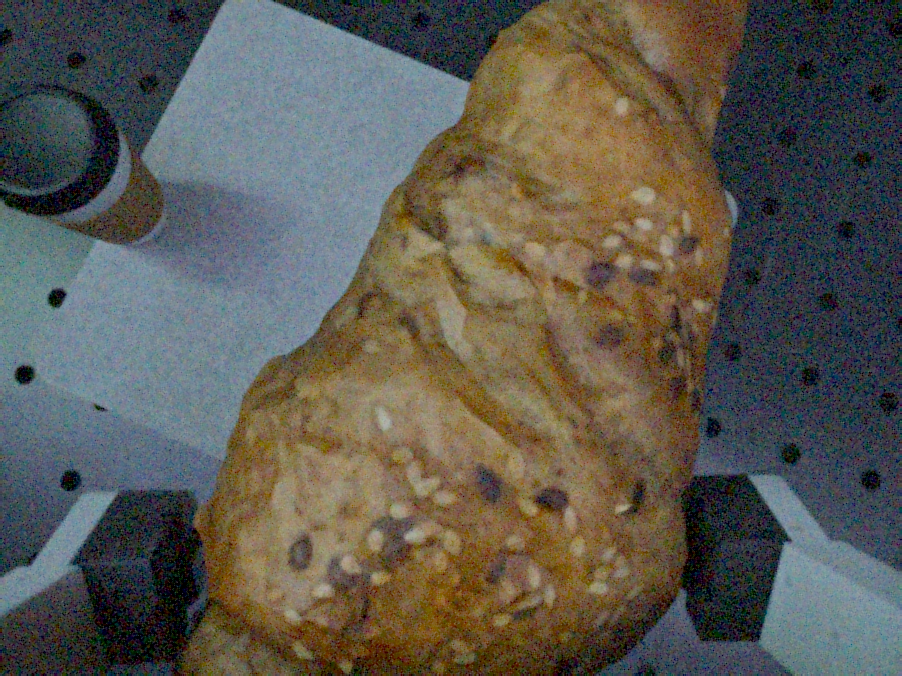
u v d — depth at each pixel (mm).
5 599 79
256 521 79
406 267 83
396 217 87
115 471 412
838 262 443
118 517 93
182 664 90
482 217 81
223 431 415
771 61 463
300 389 83
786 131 461
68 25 454
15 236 432
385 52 455
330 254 433
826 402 430
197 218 434
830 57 465
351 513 74
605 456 76
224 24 455
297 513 77
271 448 81
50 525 407
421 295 80
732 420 426
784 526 91
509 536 73
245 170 440
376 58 454
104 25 455
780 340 435
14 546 404
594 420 77
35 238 432
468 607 74
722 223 88
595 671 85
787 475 422
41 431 415
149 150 440
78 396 418
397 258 84
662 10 89
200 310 426
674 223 83
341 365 80
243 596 77
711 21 91
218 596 81
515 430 73
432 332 78
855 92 462
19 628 79
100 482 411
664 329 83
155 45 454
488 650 76
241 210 436
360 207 438
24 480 410
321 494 76
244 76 449
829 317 438
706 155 88
